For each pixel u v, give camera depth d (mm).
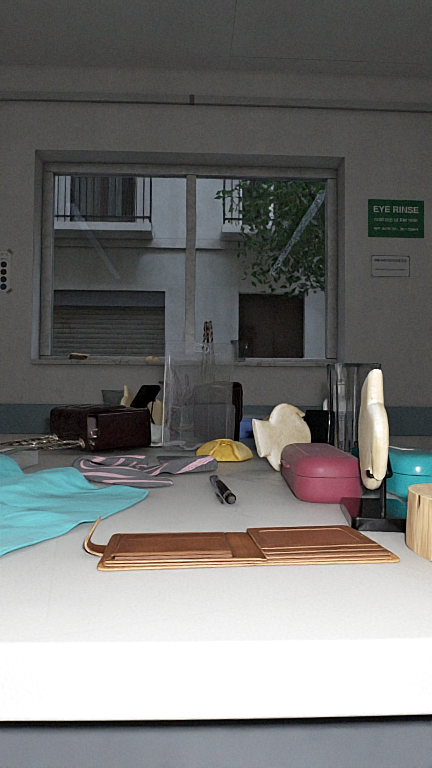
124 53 2565
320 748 246
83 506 451
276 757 245
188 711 207
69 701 205
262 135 2687
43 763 241
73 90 2652
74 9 2264
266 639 213
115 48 2527
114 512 434
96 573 290
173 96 2645
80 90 2654
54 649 206
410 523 339
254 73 2689
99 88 2658
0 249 2629
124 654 206
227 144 2679
